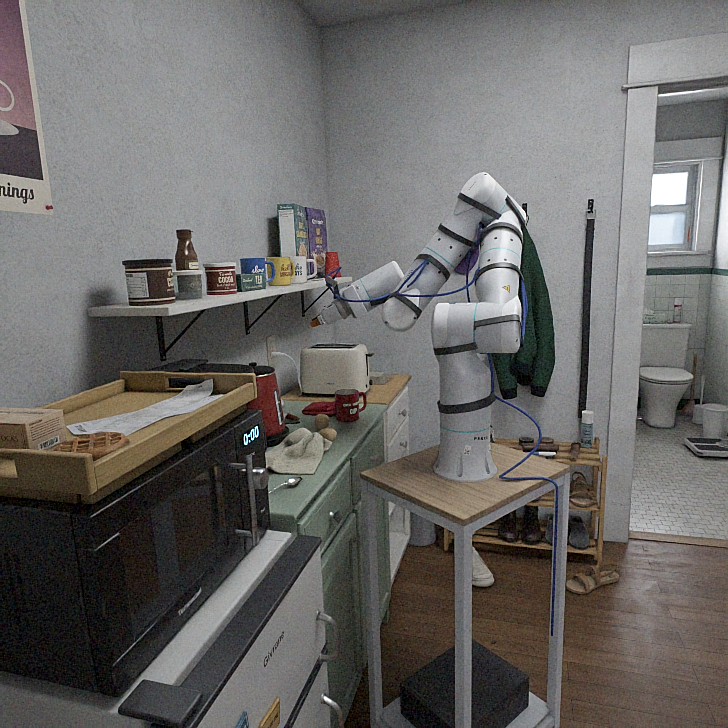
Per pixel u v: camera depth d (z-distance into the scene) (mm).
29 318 1064
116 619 687
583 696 1730
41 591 690
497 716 1421
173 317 1509
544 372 2485
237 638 818
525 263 2422
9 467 723
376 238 2677
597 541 2406
